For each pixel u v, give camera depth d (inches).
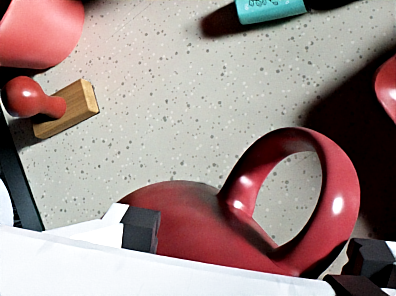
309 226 4.85
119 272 3.49
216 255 5.24
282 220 10.54
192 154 12.44
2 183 16.74
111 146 14.20
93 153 14.58
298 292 3.09
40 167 15.87
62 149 15.40
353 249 4.57
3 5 17.15
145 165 13.33
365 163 9.48
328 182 4.95
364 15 9.98
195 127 12.53
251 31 11.92
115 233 5.13
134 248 5.19
